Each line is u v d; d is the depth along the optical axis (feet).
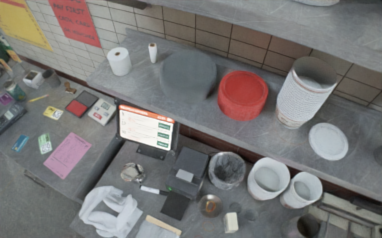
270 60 1.920
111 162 3.386
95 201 2.792
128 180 3.019
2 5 3.084
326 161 1.642
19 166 6.019
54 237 5.013
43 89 3.857
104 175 3.263
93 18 2.479
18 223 5.155
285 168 2.778
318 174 1.629
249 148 1.775
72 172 3.009
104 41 2.735
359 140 1.738
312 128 1.780
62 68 3.891
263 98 1.741
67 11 2.548
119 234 2.800
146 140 3.035
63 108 3.619
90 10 2.393
